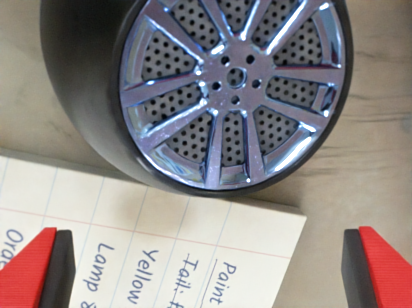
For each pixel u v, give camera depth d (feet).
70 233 0.410
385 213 0.877
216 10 0.546
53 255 0.394
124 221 0.765
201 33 0.557
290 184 0.826
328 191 0.843
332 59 0.591
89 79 0.559
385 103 0.818
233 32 0.560
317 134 0.611
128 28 0.534
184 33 0.546
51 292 0.372
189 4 0.546
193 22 0.568
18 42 0.686
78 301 0.787
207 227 0.795
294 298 0.889
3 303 0.357
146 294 0.807
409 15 0.785
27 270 0.379
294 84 0.605
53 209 0.739
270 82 0.588
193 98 0.576
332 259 0.882
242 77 0.578
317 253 0.872
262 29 0.569
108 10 0.539
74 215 0.747
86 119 0.586
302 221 0.825
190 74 0.561
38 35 0.689
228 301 0.840
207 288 0.825
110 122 0.563
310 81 0.591
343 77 0.596
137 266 0.790
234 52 0.563
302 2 0.564
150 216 0.771
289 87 0.594
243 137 0.597
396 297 0.363
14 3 0.672
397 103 0.823
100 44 0.544
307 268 0.877
